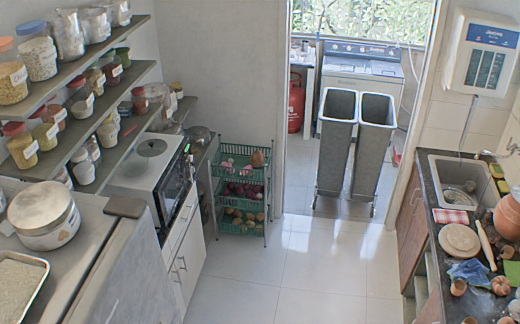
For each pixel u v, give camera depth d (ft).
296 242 9.705
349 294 8.414
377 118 10.351
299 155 12.612
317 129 12.958
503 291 5.076
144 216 3.141
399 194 9.126
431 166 7.691
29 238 2.636
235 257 9.327
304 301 8.303
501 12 6.190
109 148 5.604
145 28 7.283
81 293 2.522
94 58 4.408
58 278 2.559
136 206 3.126
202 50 7.902
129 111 6.257
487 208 6.649
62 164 4.037
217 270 9.006
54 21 3.930
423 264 7.247
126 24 5.286
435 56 6.973
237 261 9.229
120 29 5.162
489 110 7.387
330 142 9.363
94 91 5.124
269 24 7.316
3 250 2.729
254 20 7.322
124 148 5.601
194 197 7.671
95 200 3.239
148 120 6.221
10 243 2.794
